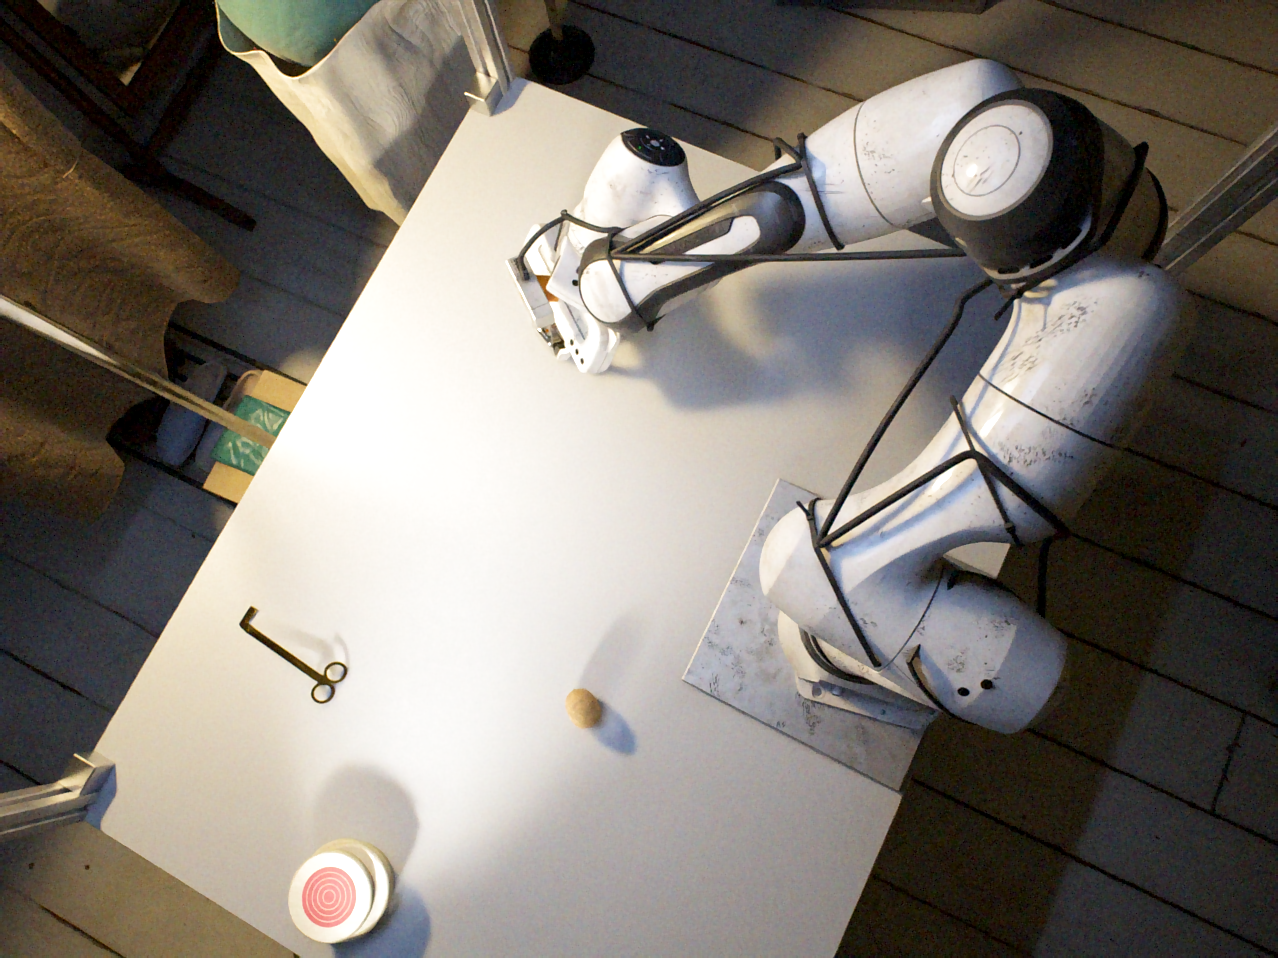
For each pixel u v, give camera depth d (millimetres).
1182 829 1566
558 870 966
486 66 1151
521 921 958
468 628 1033
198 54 2122
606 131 1161
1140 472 1708
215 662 1052
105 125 1727
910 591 598
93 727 1785
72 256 1230
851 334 1070
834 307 1079
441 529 1063
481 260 1136
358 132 1205
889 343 1063
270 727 1029
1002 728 614
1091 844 1574
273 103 2072
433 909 969
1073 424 521
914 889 1584
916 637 600
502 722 1006
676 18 2024
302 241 1985
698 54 1998
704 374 1075
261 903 987
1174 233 824
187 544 1852
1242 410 1716
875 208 652
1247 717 1596
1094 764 1602
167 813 1018
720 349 1080
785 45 1983
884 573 594
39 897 1721
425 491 1075
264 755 1023
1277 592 1638
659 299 767
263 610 1061
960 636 593
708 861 955
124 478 1898
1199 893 1542
